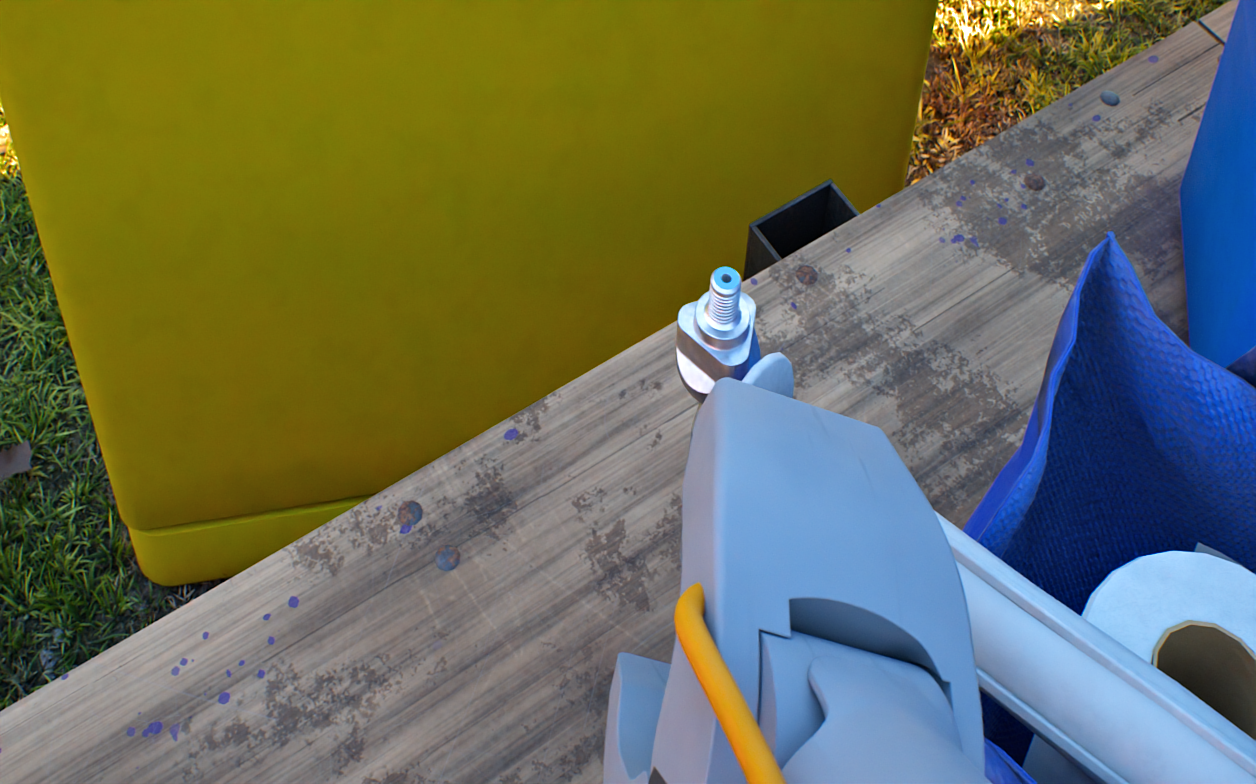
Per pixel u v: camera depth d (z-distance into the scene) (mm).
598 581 822
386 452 1435
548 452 872
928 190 1017
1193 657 496
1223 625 486
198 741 755
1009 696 444
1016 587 447
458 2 1139
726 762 352
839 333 937
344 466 1435
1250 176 833
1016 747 732
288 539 1484
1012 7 2103
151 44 1106
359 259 1277
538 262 1323
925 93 2004
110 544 1518
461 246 1292
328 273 1280
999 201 1014
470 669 786
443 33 1153
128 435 1349
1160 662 495
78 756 747
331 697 773
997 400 911
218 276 1256
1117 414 588
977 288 966
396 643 793
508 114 1215
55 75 1105
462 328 1354
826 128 1296
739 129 1276
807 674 359
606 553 833
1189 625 485
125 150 1159
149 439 1358
